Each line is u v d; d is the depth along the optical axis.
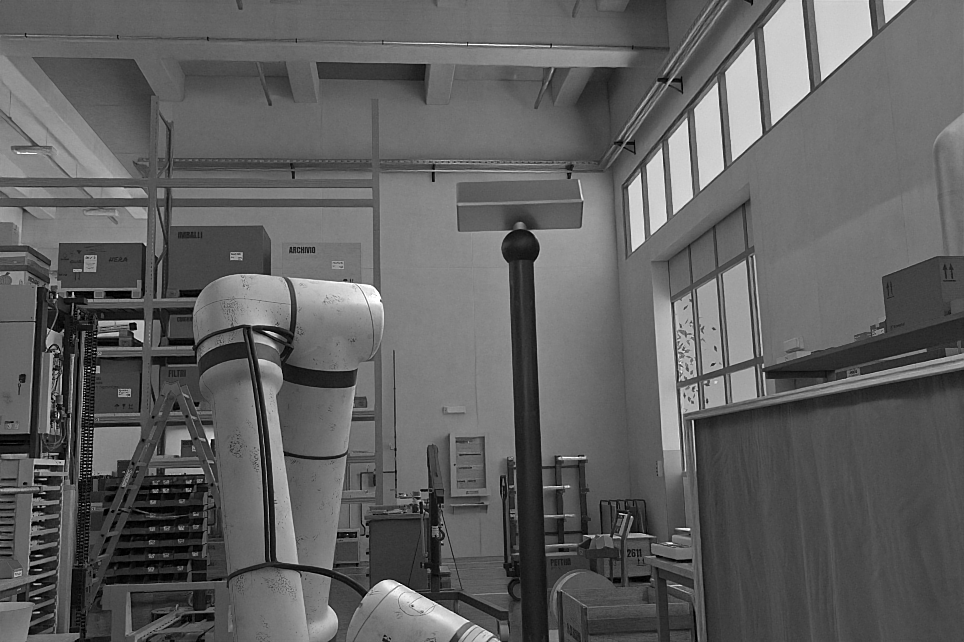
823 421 1.776
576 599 5.586
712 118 10.967
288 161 14.696
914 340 3.032
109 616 8.831
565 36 12.078
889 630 1.556
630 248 14.501
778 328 8.943
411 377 14.315
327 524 1.387
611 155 14.476
